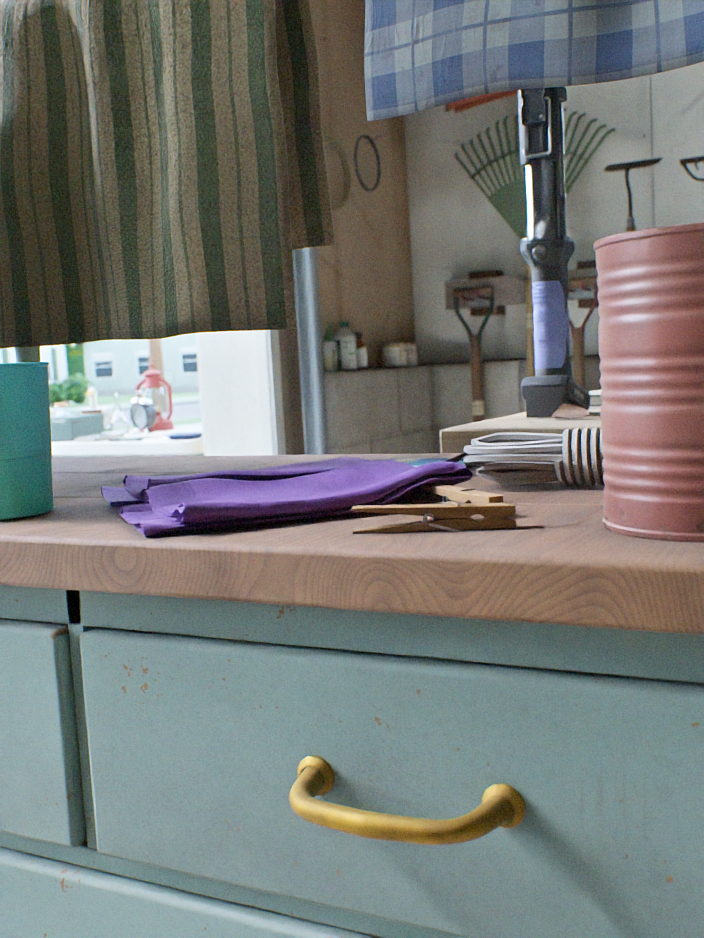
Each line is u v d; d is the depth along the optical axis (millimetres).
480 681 470
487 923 483
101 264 962
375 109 829
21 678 610
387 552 471
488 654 475
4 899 640
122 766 580
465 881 486
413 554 464
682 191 3004
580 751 451
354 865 514
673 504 452
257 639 536
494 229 3283
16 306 999
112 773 584
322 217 900
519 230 3124
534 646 464
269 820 536
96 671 581
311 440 2691
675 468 451
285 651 523
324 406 2652
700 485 446
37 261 986
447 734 481
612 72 732
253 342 2639
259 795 537
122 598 576
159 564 533
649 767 437
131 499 679
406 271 3397
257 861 543
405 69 801
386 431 3037
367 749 502
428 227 3388
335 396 2764
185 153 878
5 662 615
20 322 1000
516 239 3253
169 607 561
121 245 933
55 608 601
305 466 763
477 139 3274
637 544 452
